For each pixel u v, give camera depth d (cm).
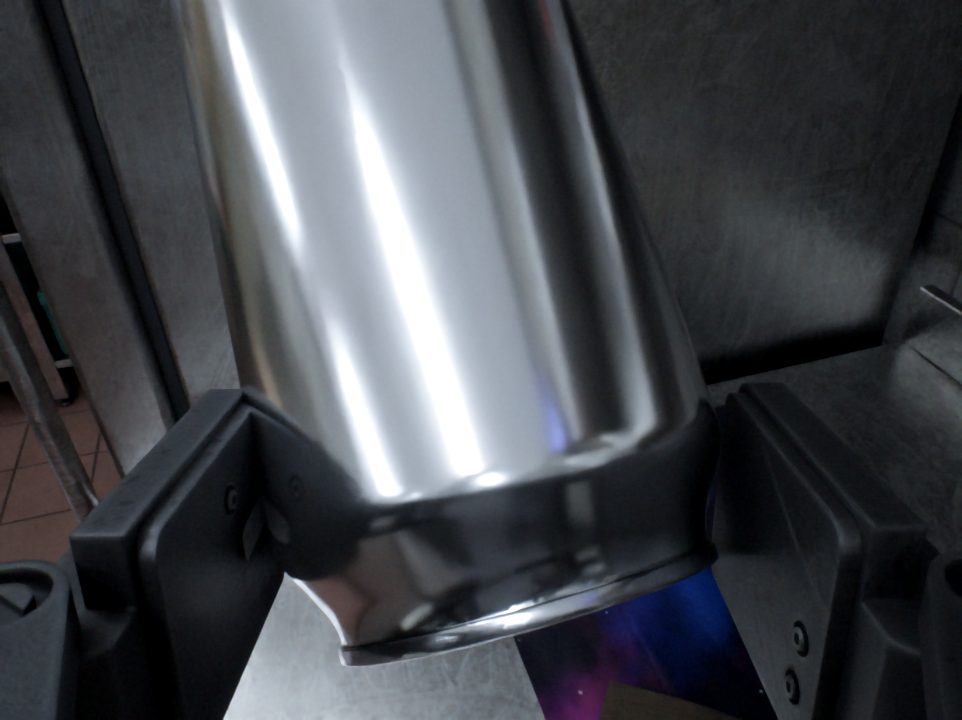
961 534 51.4
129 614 6.9
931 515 53.0
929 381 65.6
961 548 50.4
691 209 57.9
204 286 49.5
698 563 9.1
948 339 65.4
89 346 49.4
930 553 7.7
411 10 9.4
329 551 8.6
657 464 8.6
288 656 45.0
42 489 183.3
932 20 54.9
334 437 8.5
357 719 41.7
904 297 74.0
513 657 44.7
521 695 42.7
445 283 8.4
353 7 9.4
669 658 44.3
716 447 9.8
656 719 41.1
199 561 8.0
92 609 7.0
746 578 9.7
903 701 6.5
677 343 9.6
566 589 8.2
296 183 9.1
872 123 58.5
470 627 8.2
